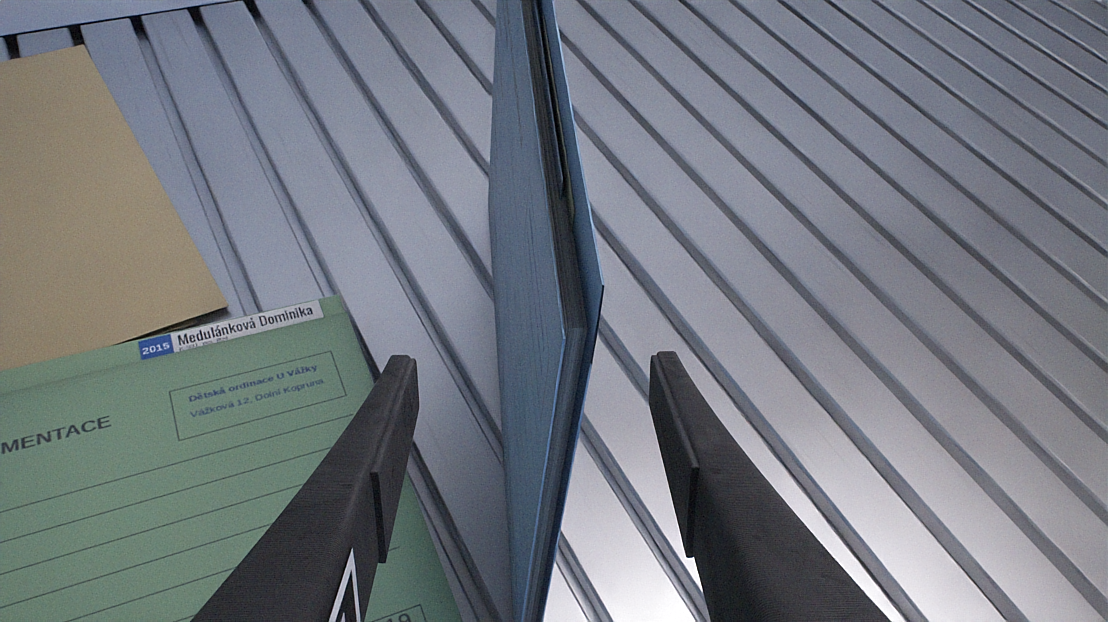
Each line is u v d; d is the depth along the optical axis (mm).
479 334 523
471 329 525
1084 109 757
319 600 93
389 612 397
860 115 718
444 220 606
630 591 422
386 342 513
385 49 723
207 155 613
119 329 496
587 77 721
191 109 646
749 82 737
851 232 617
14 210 552
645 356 523
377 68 703
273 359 484
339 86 682
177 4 734
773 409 504
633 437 482
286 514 108
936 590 436
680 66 745
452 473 457
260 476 436
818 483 473
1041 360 549
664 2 818
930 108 734
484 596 420
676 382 147
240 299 527
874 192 650
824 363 531
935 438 512
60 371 471
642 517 458
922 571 442
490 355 513
